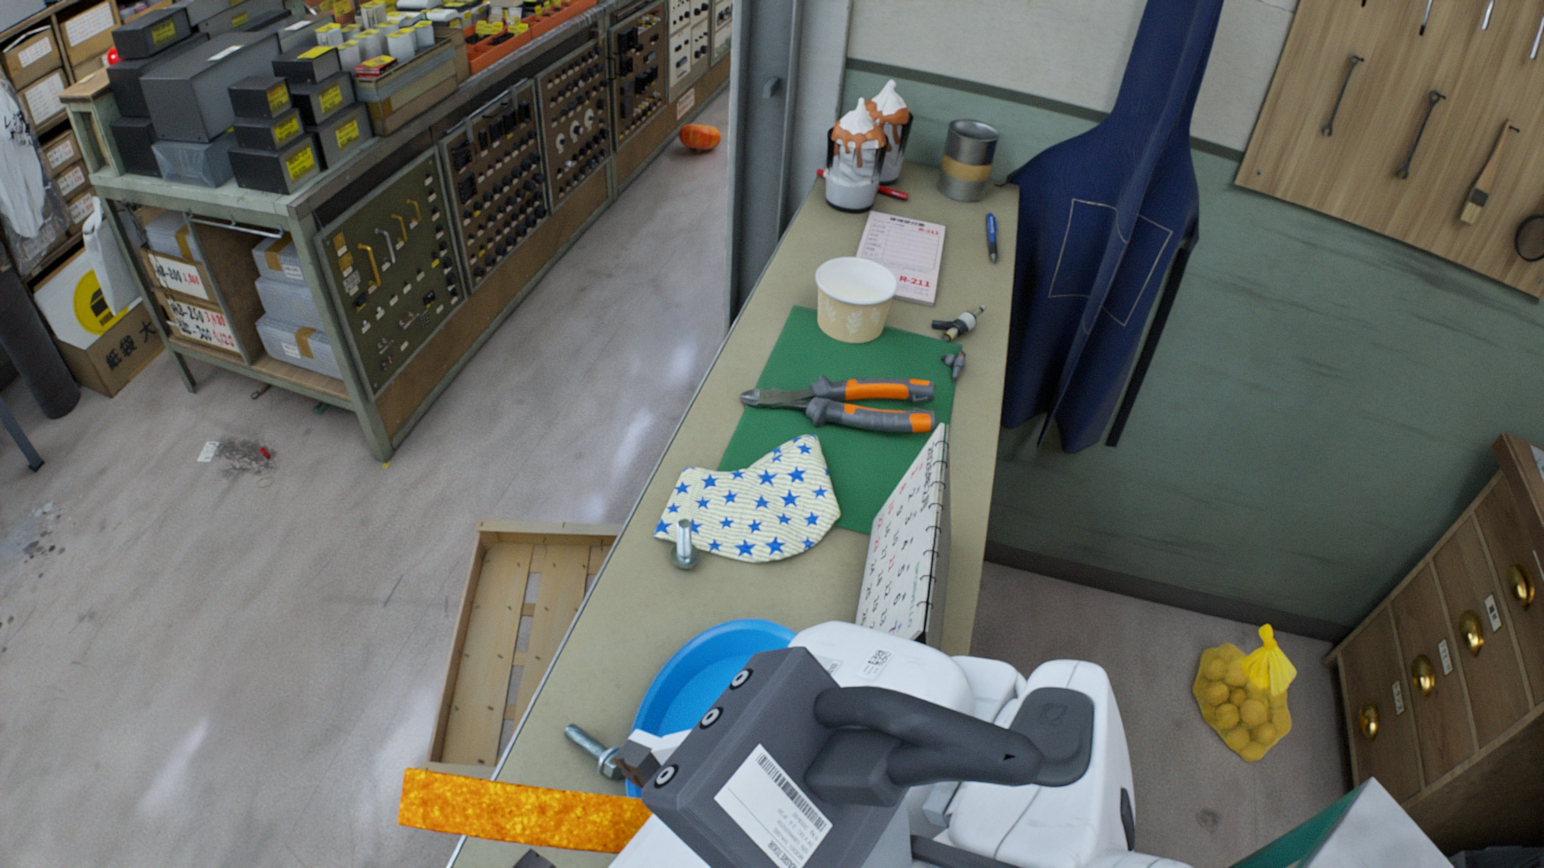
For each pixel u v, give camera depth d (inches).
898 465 28.55
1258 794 53.45
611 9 93.86
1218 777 54.76
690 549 24.42
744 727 4.68
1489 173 33.11
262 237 68.47
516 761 19.82
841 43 42.40
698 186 117.39
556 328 90.77
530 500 72.20
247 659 57.16
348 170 58.20
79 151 71.79
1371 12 31.48
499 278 87.43
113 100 54.56
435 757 52.33
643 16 102.41
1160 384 52.31
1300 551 58.08
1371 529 54.12
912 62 43.06
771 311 34.90
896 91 44.57
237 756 50.99
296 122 54.05
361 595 63.07
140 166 57.19
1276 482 54.42
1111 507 61.39
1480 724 38.50
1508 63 29.36
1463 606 44.33
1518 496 39.28
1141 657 63.10
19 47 58.28
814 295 35.98
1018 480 62.50
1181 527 60.48
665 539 25.50
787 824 4.58
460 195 74.38
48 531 63.13
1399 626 51.97
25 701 49.76
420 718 55.69
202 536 65.49
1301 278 43.53
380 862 47.20
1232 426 52.54
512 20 82.87
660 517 26.31
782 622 23.67
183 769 49.26
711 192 116.19
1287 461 52.84
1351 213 39.09
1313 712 58.66
